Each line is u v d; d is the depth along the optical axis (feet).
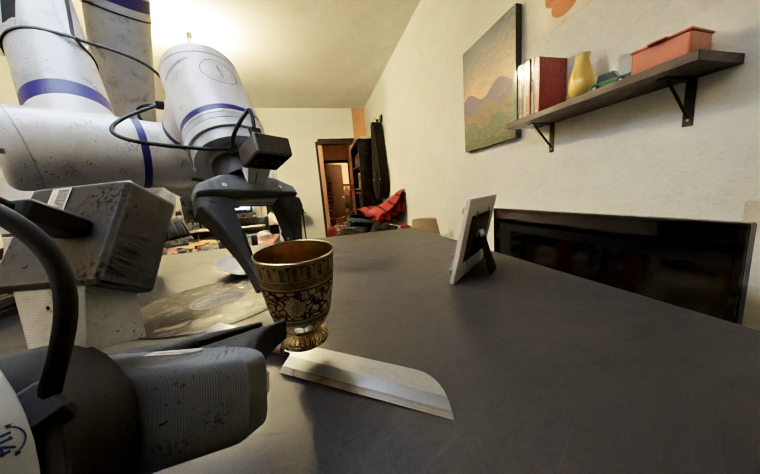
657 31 2.503
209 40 8.146
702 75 2.232
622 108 2.853
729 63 2.016
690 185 2.405
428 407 0.790
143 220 0.362
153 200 0.379
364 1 6.985
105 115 1.199
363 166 13.226
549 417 0.733
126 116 1.088
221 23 7.422
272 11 7.100
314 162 15.410
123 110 2.285
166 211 0.398
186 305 1.753
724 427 0.668
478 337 1.145
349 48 9.170
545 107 3.370
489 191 5.210
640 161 2.751
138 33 2.098
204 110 1.060
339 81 11.755
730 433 0.652
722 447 0.621
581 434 0.678
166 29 7.500
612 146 2.991
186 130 1.065
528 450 0.647
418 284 1.841
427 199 8.191
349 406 0.823
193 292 2.009
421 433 0.714
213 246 6.532
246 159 0.977
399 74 9.297
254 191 1.100
